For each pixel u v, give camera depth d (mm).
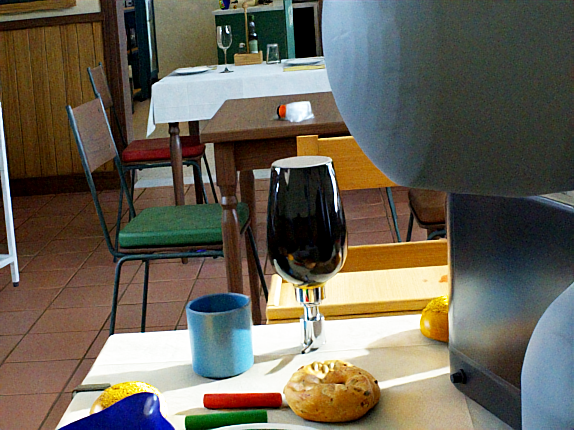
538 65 308
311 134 2917
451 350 989
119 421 682
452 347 985
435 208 3169
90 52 6521
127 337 1239
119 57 6511
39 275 4717
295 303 1372
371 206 5531
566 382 367
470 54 306
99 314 4066
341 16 333
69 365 3525
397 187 5950
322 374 1001
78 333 3853
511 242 864
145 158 4823
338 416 942
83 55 6526
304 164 1100
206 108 4523
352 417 944
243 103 3544
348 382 980
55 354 3643
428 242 1812
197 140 4969
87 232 5495
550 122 316
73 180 6637
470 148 321
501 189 343
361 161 1810
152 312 4038
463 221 941
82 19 6471
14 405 3204
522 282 852
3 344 3794
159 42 13425
